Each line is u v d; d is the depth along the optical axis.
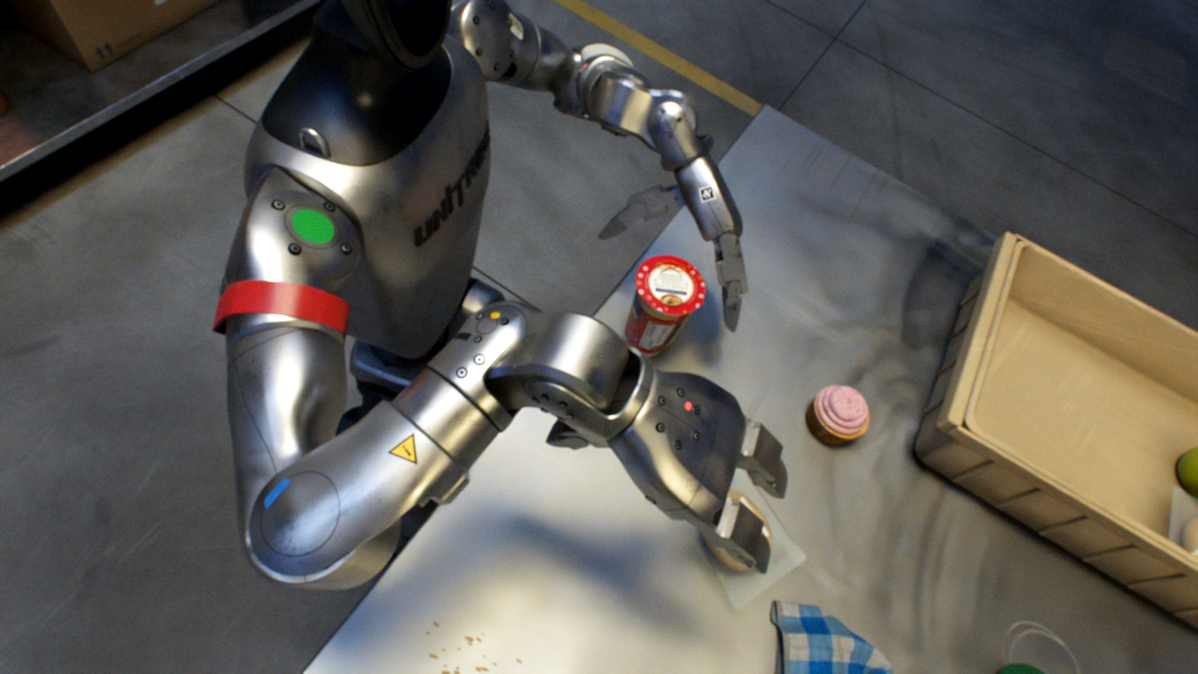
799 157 0.933
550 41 0.645
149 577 1.283
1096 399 0.794
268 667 1.245
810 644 0.581
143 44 1.688
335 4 0.430
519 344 0.372
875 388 0.760
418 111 0.478
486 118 0.565
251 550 0.337
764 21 2.582
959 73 2.647
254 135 0.456
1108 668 0.645
